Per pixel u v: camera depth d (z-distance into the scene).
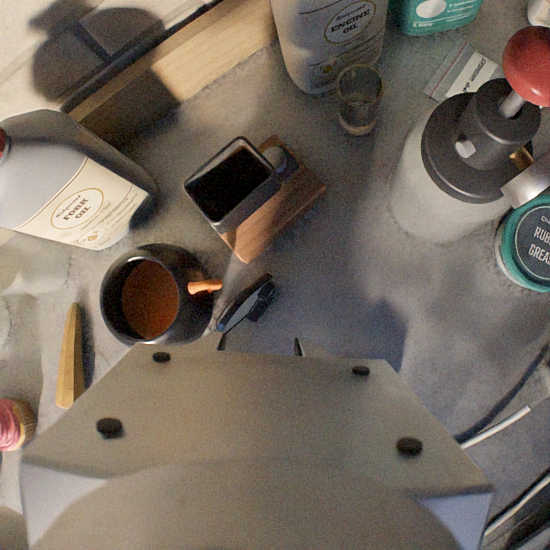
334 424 0.102
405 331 0.415
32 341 0.476
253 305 0.378
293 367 0.146
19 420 0.427
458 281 0.416
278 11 0.350
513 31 0.455
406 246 0.431
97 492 0.052
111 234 0.452
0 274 0.500
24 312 0.485
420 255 0.427
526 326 0.395
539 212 0.369
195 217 0.472
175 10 0.416
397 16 0.455
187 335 0.403
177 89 0.474
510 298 0.403
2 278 0.499
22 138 0.292
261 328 0.438
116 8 0.365
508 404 0.383
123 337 0.392
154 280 0.452
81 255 0.486
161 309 0.446
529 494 0.353
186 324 0.395
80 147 0.325
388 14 0.484
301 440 0.093
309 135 0.469
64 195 0.340
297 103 0.479
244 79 0.495
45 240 0.498
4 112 0.381
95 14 0.356
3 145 0.277
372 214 0.443
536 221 0.368
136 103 0.451
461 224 0.426
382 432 0.098
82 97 0.439
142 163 0.495
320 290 0.436
